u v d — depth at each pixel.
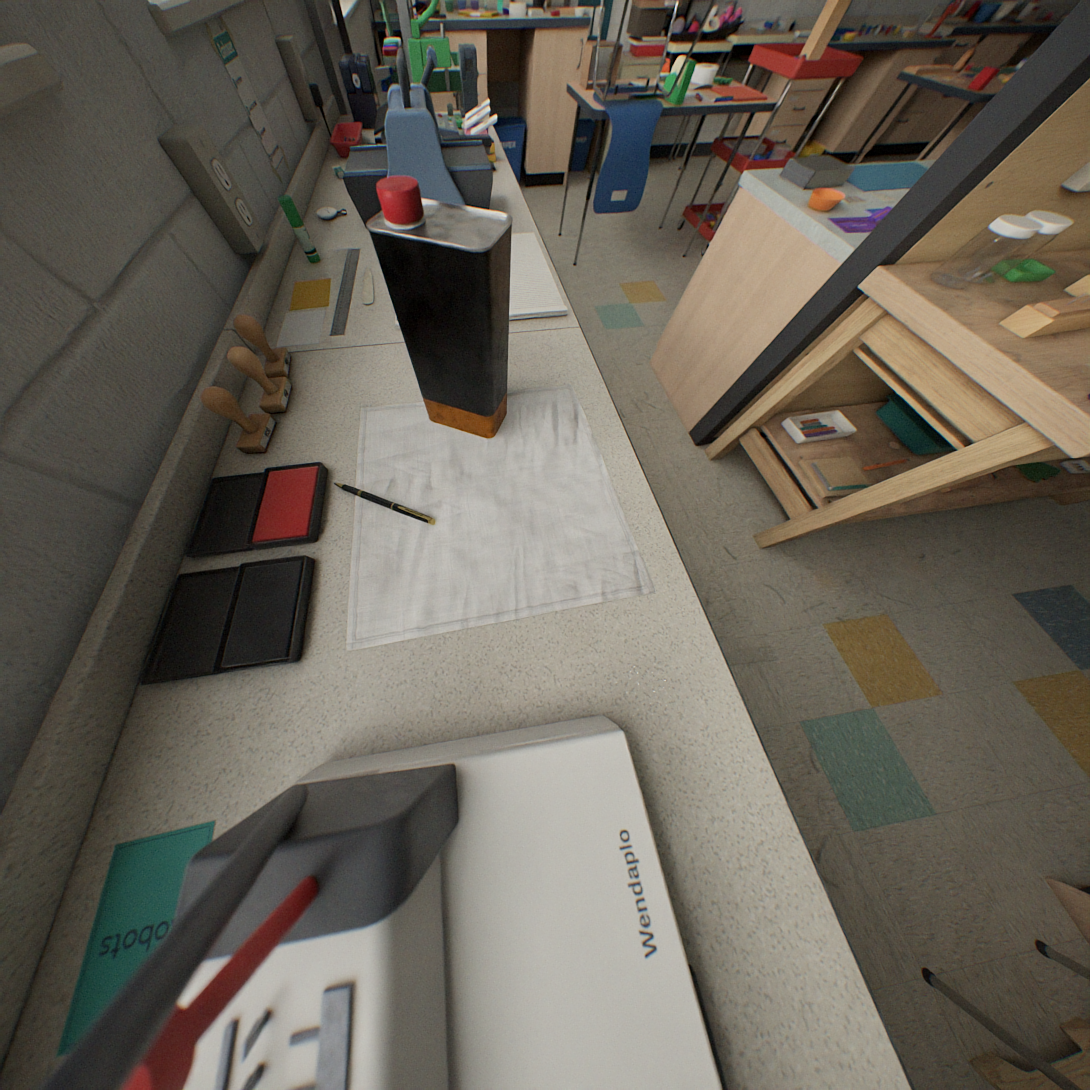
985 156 0.583
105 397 0.277
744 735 0.232
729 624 1.081
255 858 0.100
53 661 0.223
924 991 0.708
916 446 1.109
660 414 1.548
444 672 0.252
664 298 2.032
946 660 1.027
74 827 0.201
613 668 0.253
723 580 1.154
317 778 0.192
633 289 2.083
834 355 0.893
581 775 0.182
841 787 0.876
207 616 0.269
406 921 0.133
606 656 0.257
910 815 0.848
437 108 2.377
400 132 0.493
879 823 0.840
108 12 0.325
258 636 0.251
